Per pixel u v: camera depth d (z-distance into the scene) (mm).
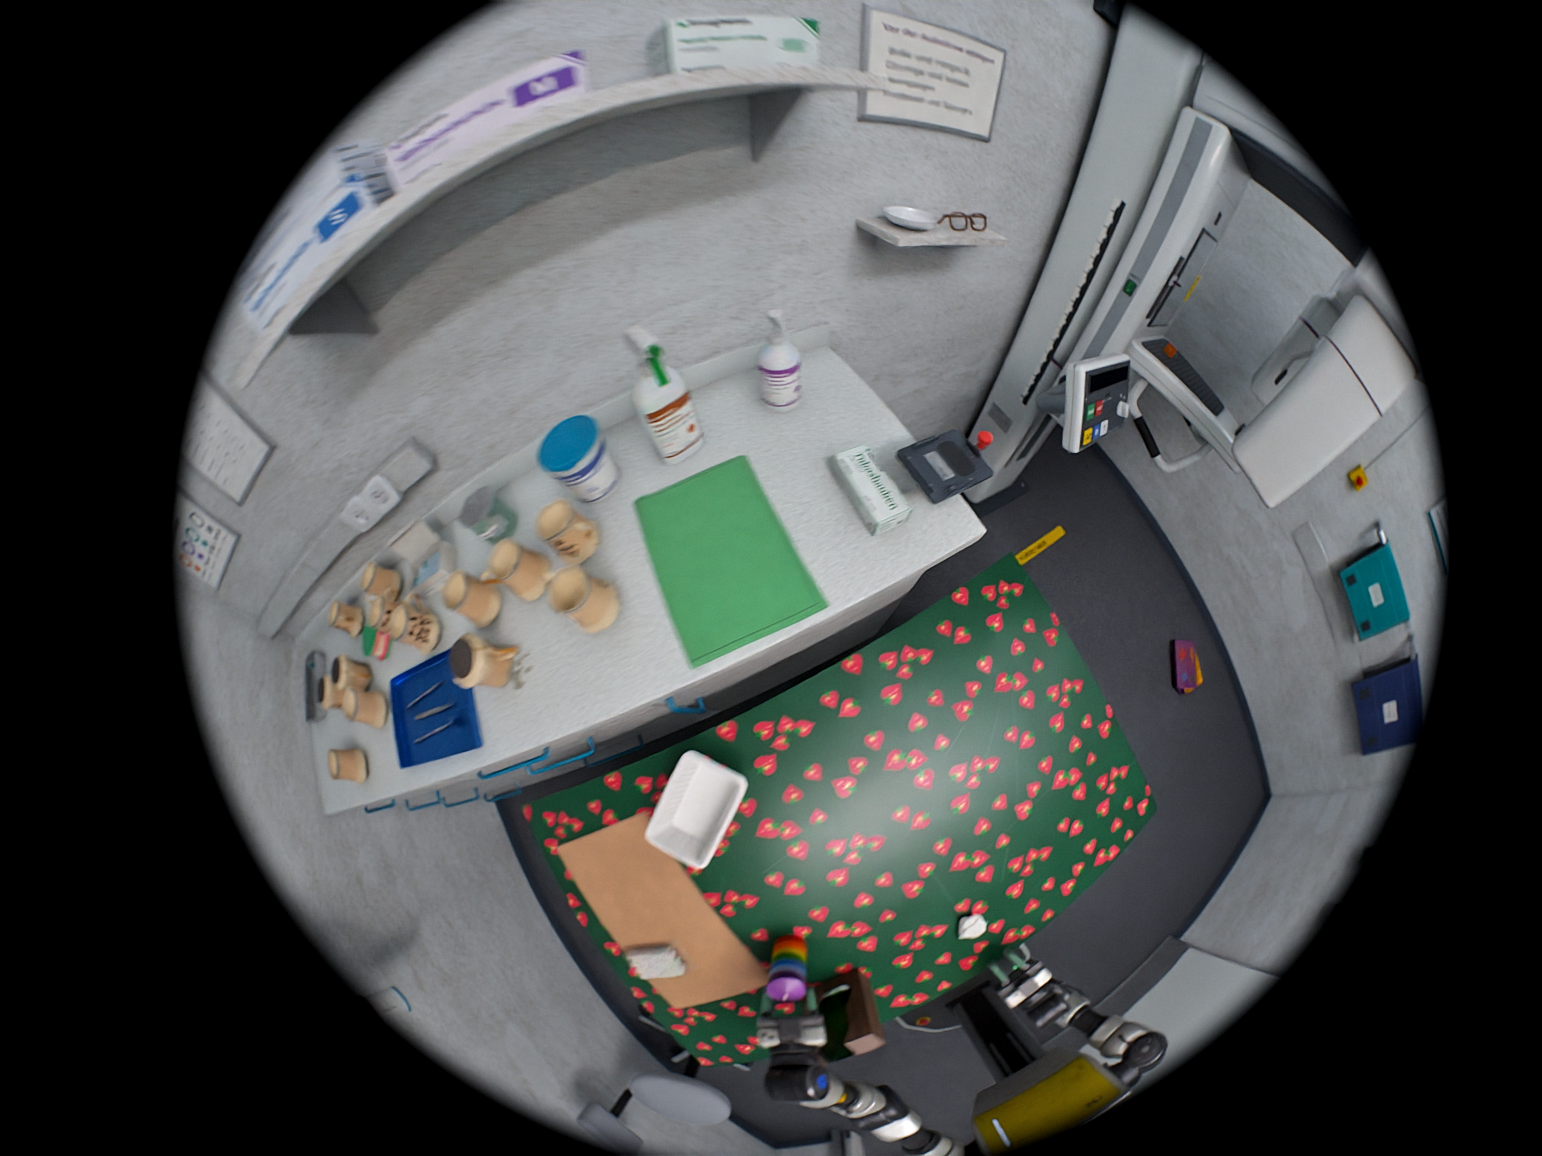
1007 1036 310
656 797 550
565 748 640
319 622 416
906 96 289
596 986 648
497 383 459
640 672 480
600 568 545
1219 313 729
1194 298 807
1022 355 984
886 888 480
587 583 437
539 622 504
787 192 429
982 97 287
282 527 235
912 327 840
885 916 453
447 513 563
